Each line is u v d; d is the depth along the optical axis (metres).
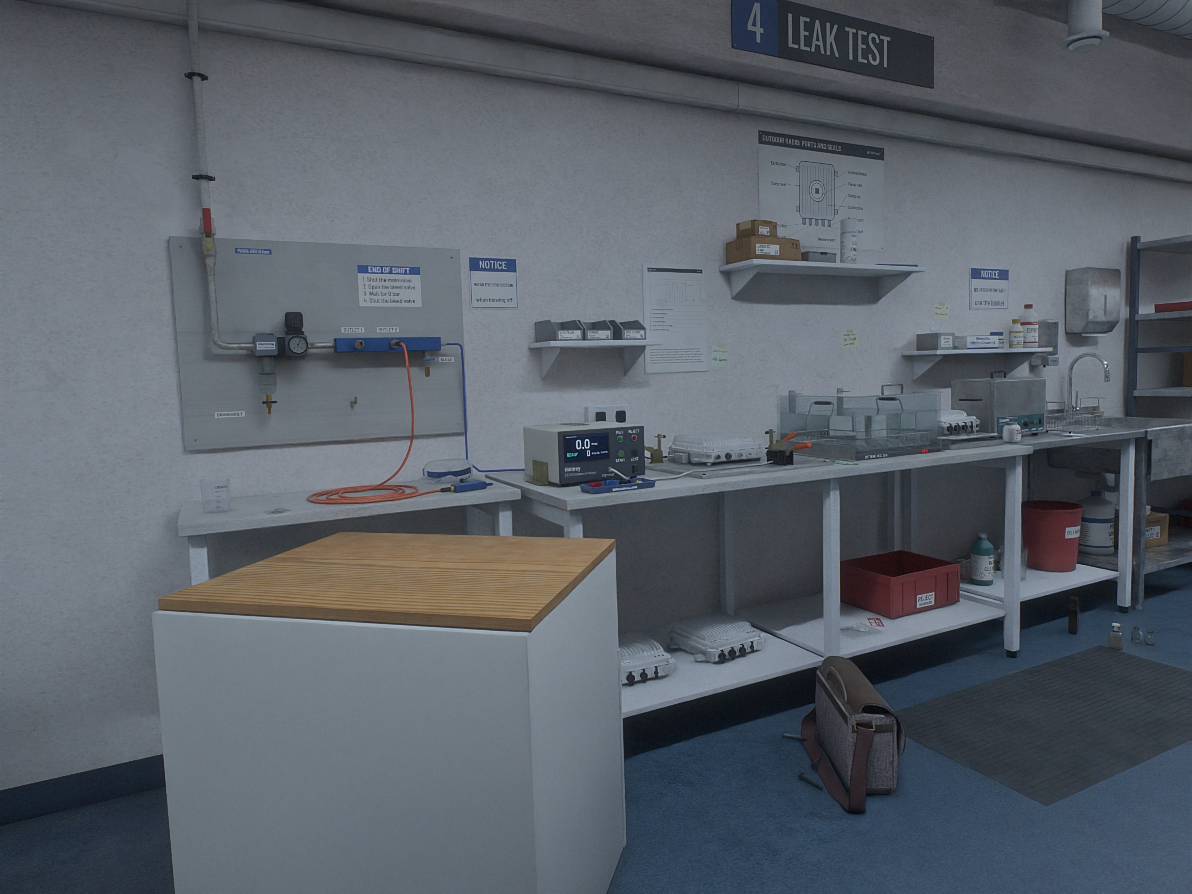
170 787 1.485
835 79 3.124
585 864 1.584
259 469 2.355
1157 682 2.776
